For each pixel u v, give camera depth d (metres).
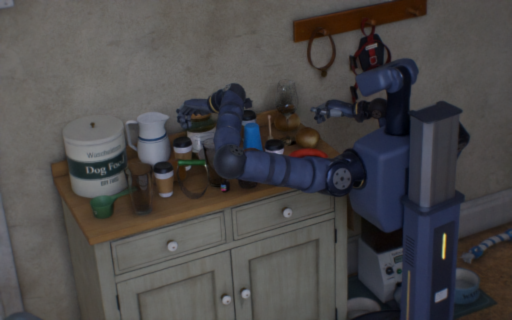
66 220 3.166
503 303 3.670
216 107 2.742
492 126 3.951
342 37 3.425
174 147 3.058
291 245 3.128
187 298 3.028
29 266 3.231
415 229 2.604
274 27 3.279
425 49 3.621
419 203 2.577
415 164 2.542
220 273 3.041
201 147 3.148
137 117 3.082
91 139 2.873
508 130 4.003
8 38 2.873
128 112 3.160
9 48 2.887
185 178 3.050
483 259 3.954
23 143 3.036
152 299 2.967
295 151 3.120
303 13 3.309
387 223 2.661
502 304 3.665
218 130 2.543
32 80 2.962
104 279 2.851
